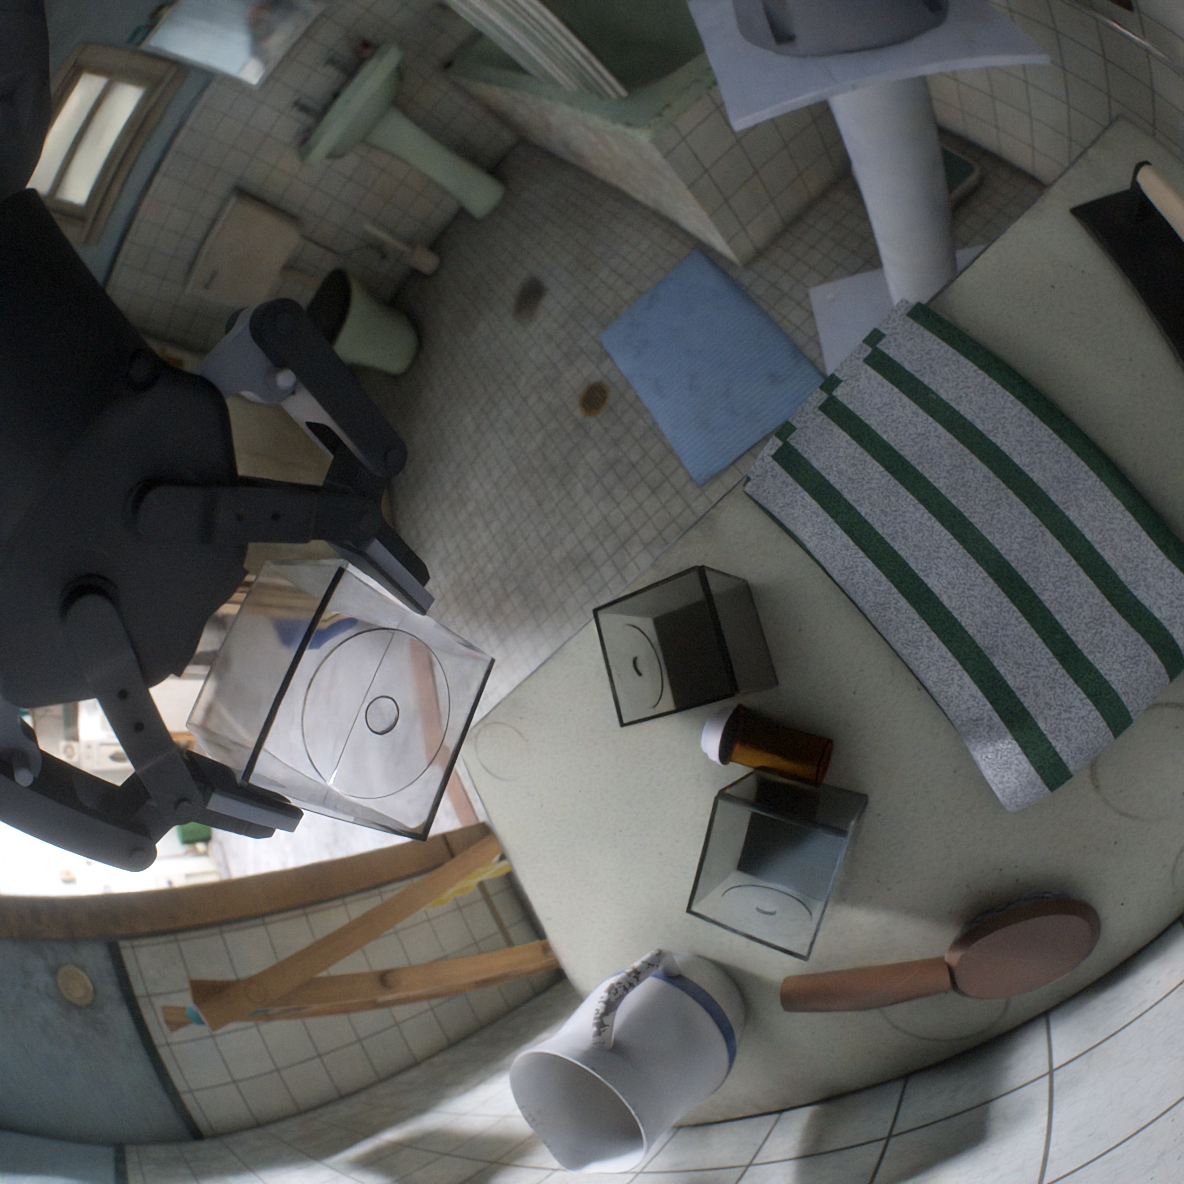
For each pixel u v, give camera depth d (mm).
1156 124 295
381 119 1434
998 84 618
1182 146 271
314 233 1876
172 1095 473
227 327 105
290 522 113
